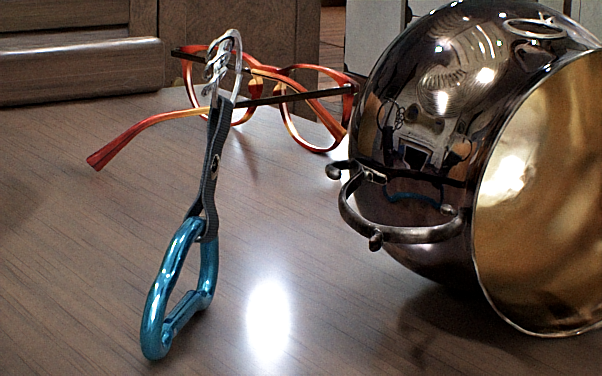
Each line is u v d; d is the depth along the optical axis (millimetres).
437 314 413
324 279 444
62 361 366
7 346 374
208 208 390
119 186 554
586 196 454
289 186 562
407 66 394
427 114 383
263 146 635
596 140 454
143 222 503
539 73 363
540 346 388
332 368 368
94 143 630
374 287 437
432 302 424
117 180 563
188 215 390
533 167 471
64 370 359
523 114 468
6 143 625
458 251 382
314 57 2353
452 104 379
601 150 452
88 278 436
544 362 376
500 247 463
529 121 469
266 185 563
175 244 371
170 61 2181
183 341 384
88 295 420
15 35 2014
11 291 421
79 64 725
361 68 4212
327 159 613
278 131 669
